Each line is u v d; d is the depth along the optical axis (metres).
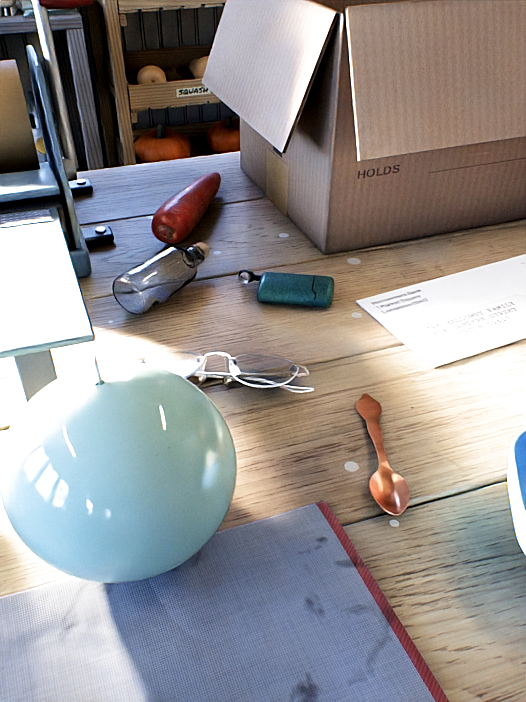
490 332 0.552
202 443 0.325
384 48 0.533
